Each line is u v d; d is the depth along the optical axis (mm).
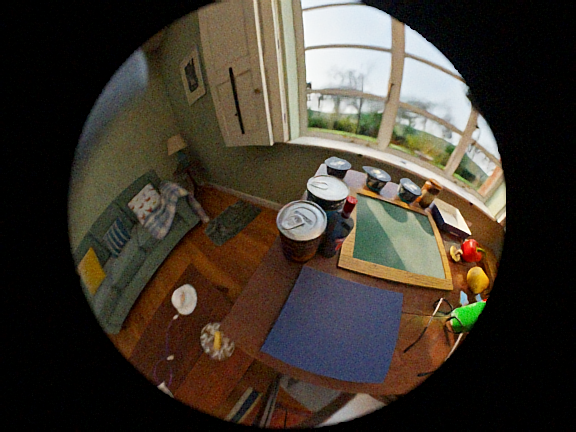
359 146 618
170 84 561
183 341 210
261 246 1032
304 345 107
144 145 754
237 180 1314
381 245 228
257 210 1338
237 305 173
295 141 687
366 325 111
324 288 169
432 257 166
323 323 128
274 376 261
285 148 763
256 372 323
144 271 568
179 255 953
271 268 229
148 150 831
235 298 712
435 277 128
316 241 163
